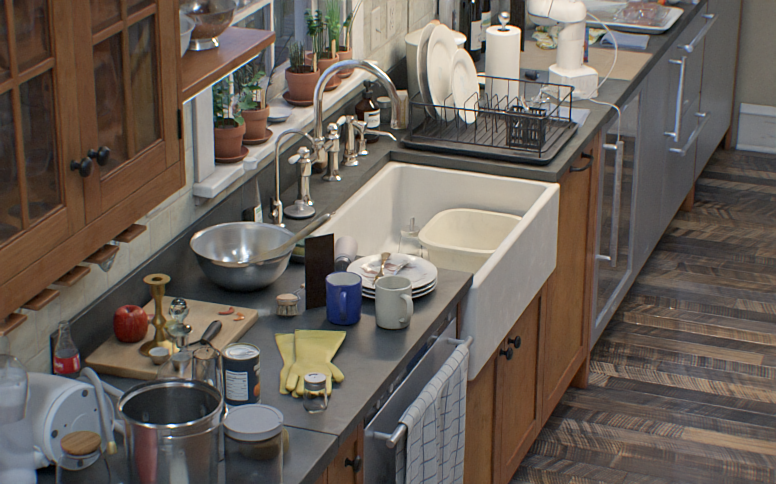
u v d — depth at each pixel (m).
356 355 3.875
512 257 4.567
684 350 6.042
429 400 3.976
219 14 3.835
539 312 5.074
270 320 4.035
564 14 5.450
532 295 4.815
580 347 5.640
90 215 3.126
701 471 5.300
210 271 4.123
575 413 5.623
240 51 3.883
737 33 7.648
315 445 3.510
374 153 5.055
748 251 6.832
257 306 4.103
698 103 7.000
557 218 4.960
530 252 4.732
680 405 5.679
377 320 4.003
